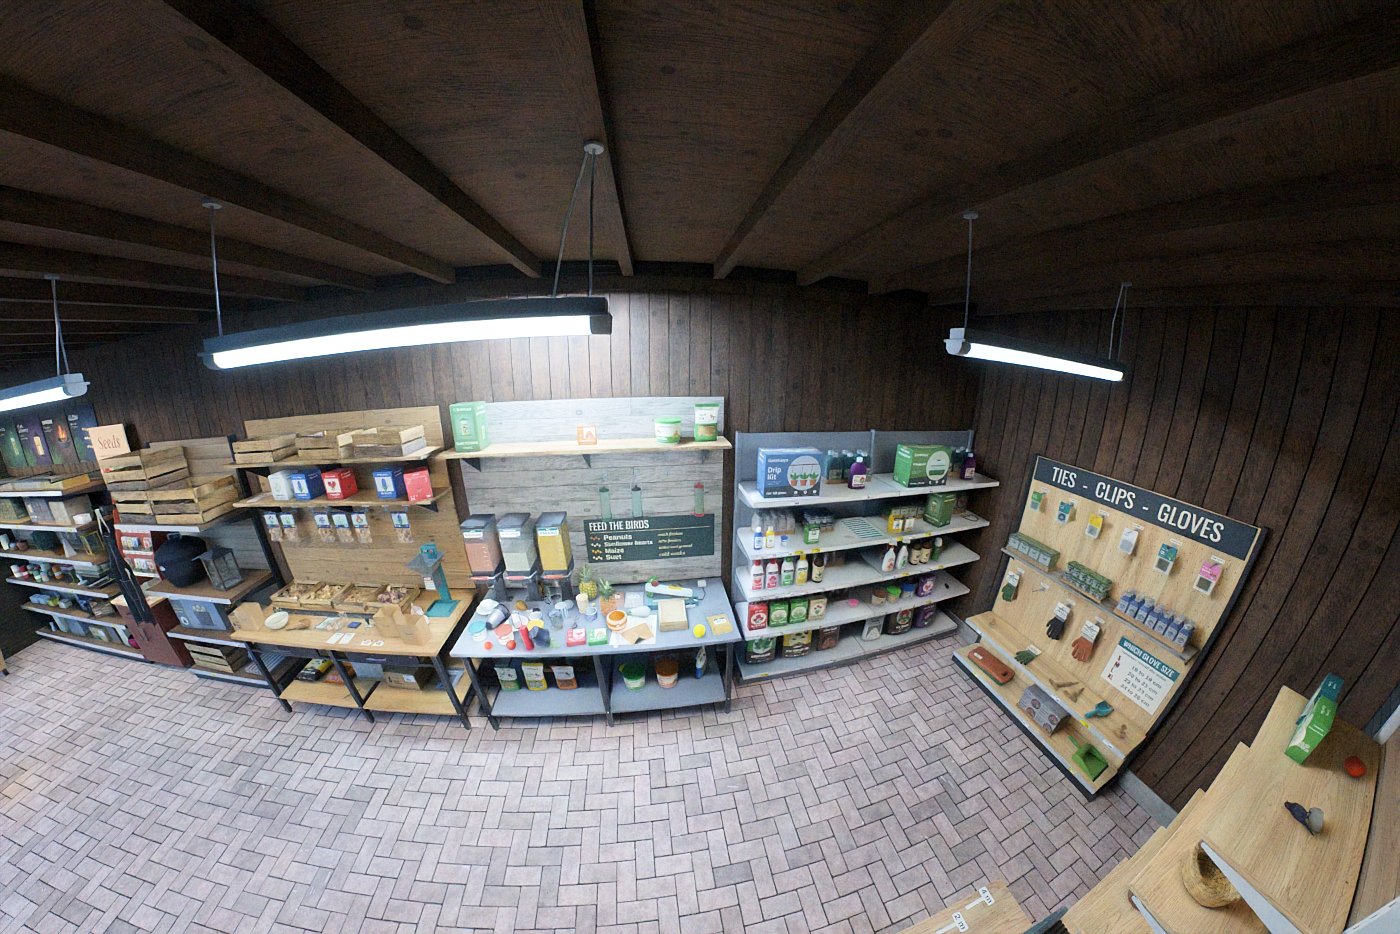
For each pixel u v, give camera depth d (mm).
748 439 2560
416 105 548
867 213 1292
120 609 1293
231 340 583
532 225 1409
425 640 1860
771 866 1415
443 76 489
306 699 1717
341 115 444
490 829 1445
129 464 1163
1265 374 930
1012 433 2596
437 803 1503
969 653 2652
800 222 1461
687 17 443
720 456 2569
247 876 737
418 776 1626
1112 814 1279
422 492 1951
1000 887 770
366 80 431
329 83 389
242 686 1732
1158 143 406
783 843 1535
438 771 1697
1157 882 456
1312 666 660
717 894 1280
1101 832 1210
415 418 2046
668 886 1307
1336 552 642
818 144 739
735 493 2643
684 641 2140
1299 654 723
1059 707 1847
